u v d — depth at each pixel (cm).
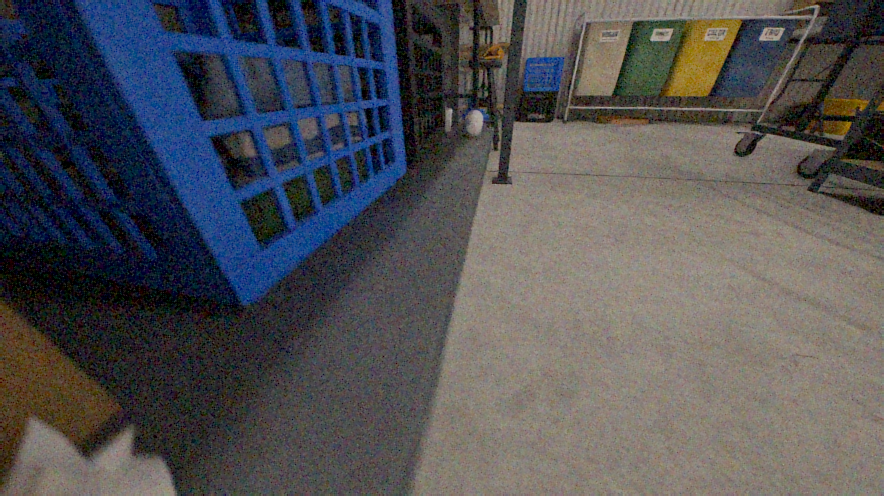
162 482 9.8
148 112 11.6
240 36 37.4
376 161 43.3
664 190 96.3
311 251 25.6
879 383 33.3
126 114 11.2
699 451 28.0
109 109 11.3
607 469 26.9
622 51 224.7
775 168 120.4
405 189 41.3
